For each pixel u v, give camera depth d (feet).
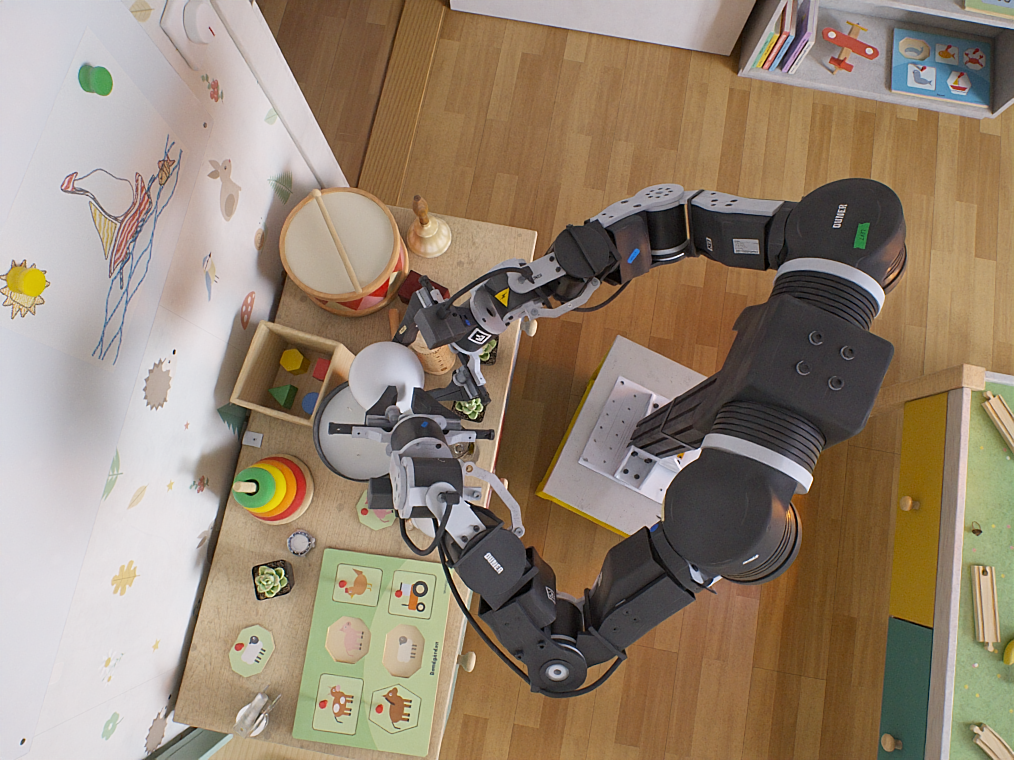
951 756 3.981
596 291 6.107
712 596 5.600
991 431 4.364
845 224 1.993
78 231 2.117
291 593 3.509
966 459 4.268
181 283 2.847
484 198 6.274
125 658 2.931
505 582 1.938
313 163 3.968
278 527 3.574
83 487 2.376
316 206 3.557
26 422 2.043
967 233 6.246
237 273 3.343
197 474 3.305
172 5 2.389
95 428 2.385
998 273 6.172
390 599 3.479
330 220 3.496
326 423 3.270
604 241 2.381
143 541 2.913
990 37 6.412
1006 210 6.295
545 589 2.038
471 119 6.431
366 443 3.253
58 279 2.068
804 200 2.127
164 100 2.434
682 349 6.008
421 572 3.505
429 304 2.603
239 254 3.327
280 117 3.473
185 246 2.825
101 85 2.016
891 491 5.778
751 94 6.508
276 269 3.810
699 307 6.085
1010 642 4.093
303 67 6.527
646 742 5.377
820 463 5.821
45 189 1.948
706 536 1.823
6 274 1.863
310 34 6.599
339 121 6.417
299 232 3.528
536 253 6.173
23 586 2.155
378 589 3.488
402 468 1.909
